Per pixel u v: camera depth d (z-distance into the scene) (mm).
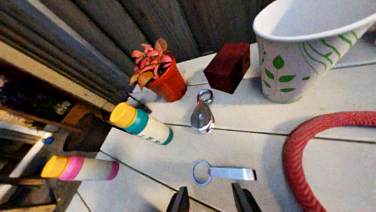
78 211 226
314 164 108
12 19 491
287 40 77
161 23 338
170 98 248
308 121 118
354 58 137
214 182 142
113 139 303
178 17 311
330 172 100
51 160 164
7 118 2056
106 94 1070
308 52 79
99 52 537
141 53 208
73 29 447
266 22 117
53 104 1208
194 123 181
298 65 91
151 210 160
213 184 141
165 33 364
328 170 102
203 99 208
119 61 560
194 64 306
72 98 1295
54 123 832
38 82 1071
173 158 187
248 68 209
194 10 312
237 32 305
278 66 103
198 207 136
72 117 1169
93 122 946
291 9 109
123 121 136
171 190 163
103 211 197
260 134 146
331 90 133
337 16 93
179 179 164
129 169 221
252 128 155
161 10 306
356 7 81
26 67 537
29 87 1034
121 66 594
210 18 293
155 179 196
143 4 303
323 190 97
